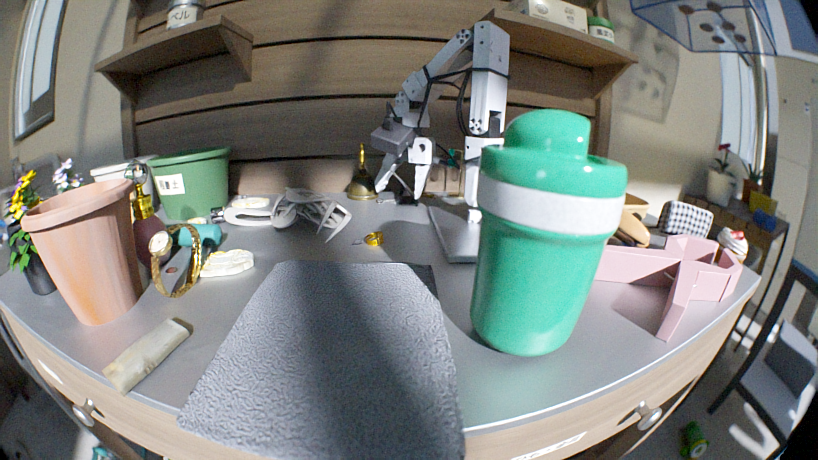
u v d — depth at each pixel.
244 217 0.397
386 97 0.537
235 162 0.554
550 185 0.107
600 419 0.145
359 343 0.159
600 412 0.139
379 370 0.137
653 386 0.147
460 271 0.260
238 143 0.506
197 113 0.476
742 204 0.580
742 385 0.278
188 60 0.440
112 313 0.144
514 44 0.463
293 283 0.217
